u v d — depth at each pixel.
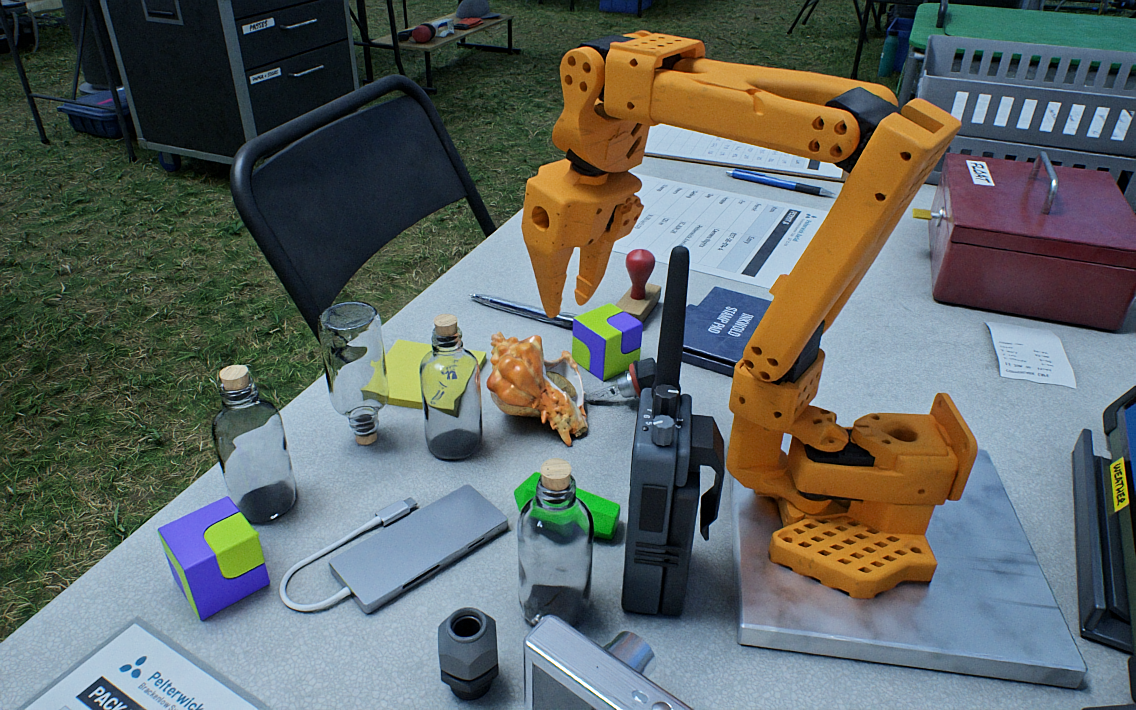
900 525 0.445
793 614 0.421
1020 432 0.579
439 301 0.731
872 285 0.767
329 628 0.430
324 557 0.472
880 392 0.619
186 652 0.416
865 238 0.353
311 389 0.613
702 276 0.779
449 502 0.500
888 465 0.429
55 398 1.828
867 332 0.694
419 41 3.946
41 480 1.599
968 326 0.705
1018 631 0.413
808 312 0.377
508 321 0.702
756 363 0.408
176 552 0.421
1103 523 0.483
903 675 0.410
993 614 0.422
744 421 0.449
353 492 0.519
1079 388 0.627
